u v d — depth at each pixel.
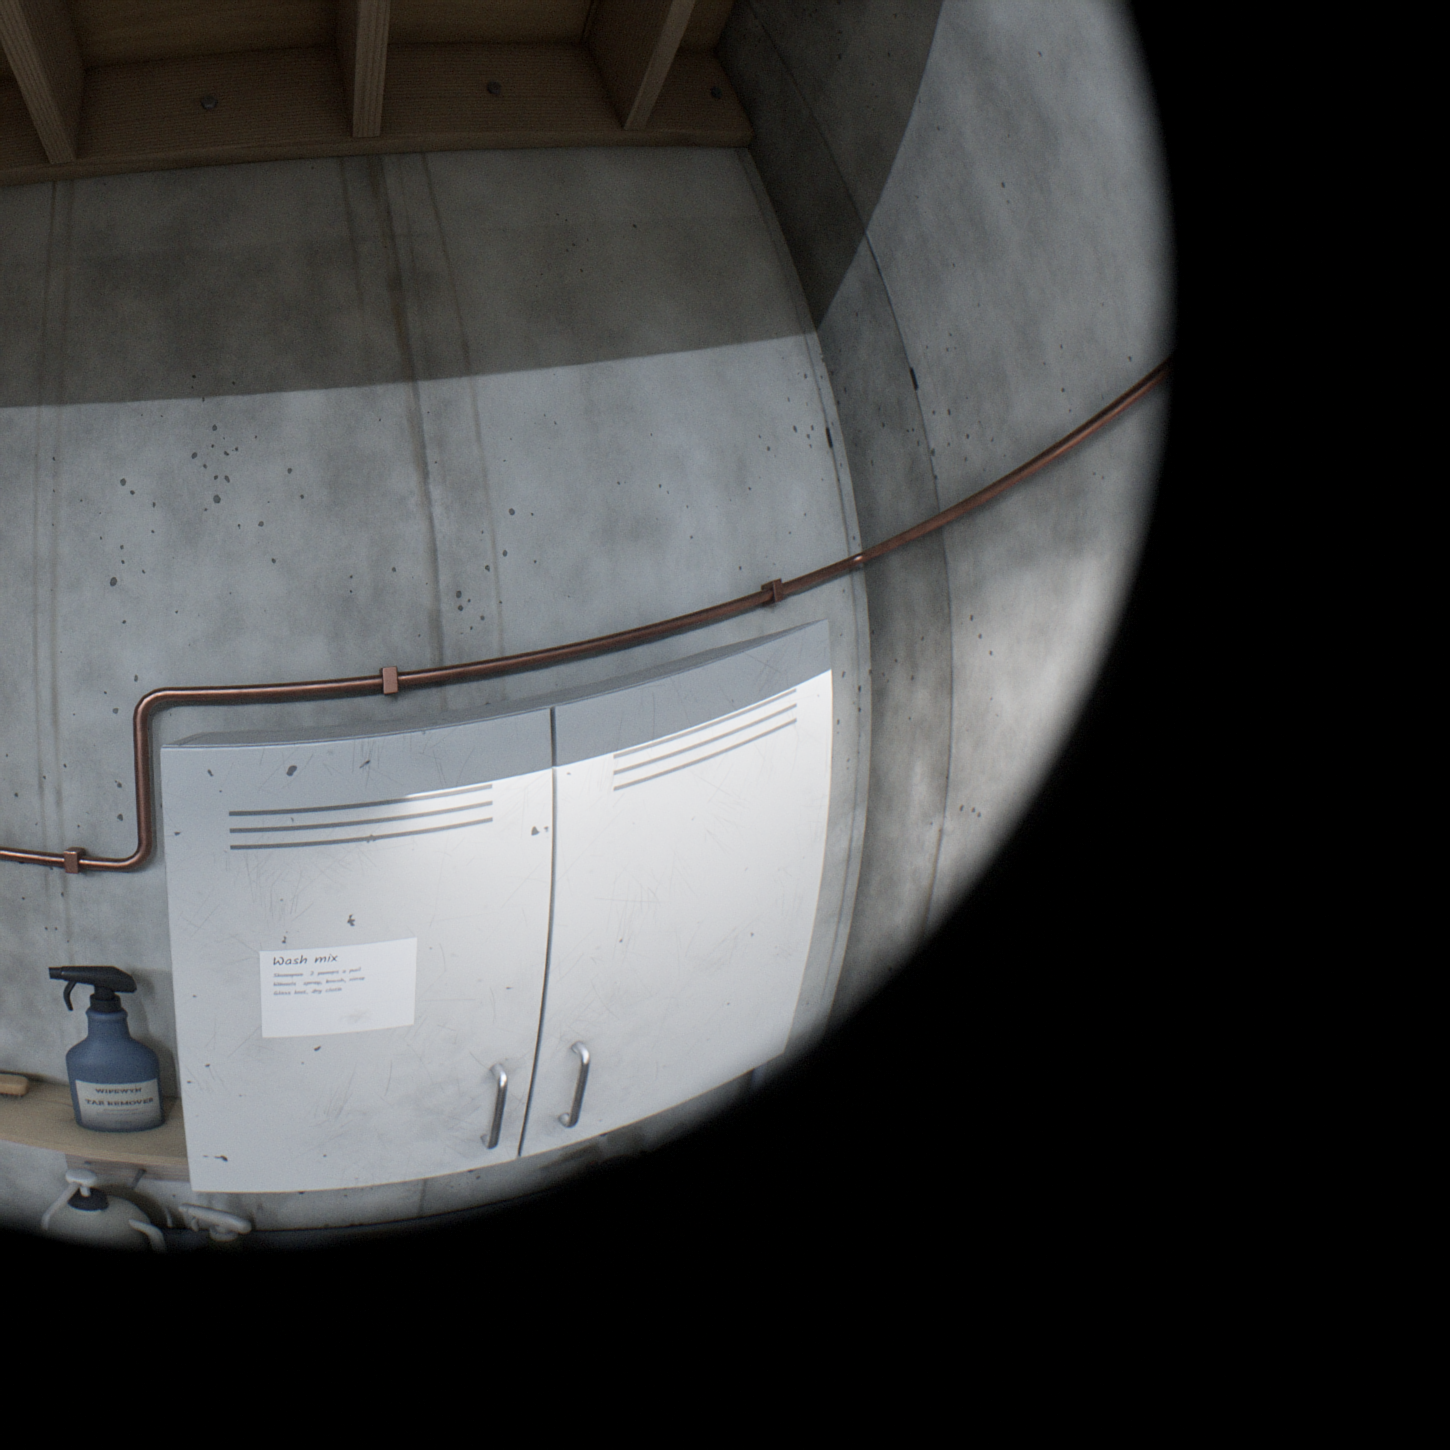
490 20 1.084
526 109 1.054
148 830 0.676
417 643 0.778
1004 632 0.377
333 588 0.819
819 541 0.745
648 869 0.409
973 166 0.496
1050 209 0.365
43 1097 0.454
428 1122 0.297
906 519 0.628
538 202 1.025
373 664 0.773
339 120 1.067
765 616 0.717
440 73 1.096
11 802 0.719
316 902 0.444
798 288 0.919
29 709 0.775
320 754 0.507
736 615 0.727
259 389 0.938
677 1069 0.265
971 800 0.319
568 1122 0.247
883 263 0.705
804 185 0.887
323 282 0.997
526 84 1.076
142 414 0.936
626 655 0.733
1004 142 0.432
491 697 0.737
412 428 0.897
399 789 0.485
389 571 0.821
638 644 0.737
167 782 0.505
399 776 0.491
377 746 0.505
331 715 0.750
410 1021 0.370
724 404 0.858
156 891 0.658
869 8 0.642
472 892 0.431
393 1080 0.334
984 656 0.401
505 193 1.037
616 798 0.450
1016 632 0.355
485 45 1.119
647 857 0.415
